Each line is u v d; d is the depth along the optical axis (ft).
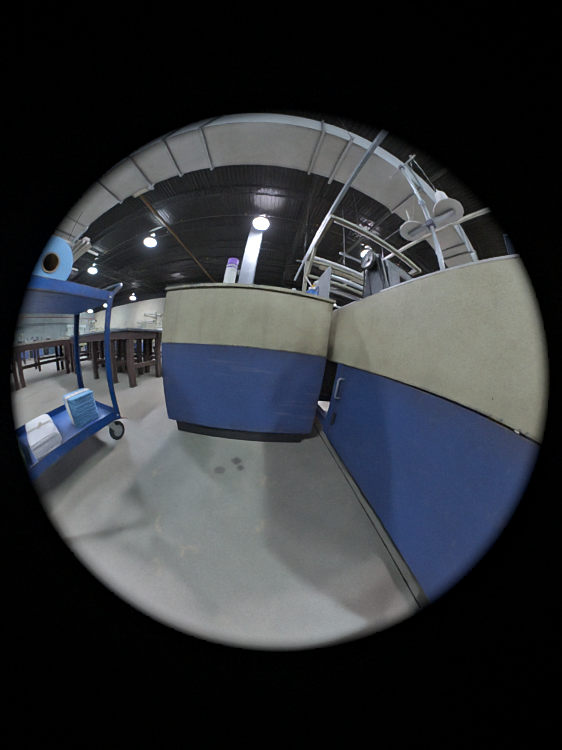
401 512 0.599
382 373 1.293
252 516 1.163
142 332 3.954
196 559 0.479
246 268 13.541
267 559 0.659
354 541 0.790
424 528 0.315
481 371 0.283
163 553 0.378
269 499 1.447
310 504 1.397
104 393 2.577
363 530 0.905
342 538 0.863
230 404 2.322
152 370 6.517
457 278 0.319
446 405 0.543
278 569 0.555
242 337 2.071
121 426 1.567
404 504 0.616
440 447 0.518
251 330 2.060
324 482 1.785
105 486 0.596
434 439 0.588
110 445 1.221
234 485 1.578
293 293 1.959
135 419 2.209
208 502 1.206
